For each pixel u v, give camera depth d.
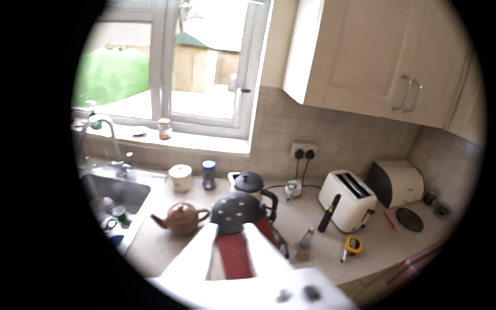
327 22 0.415
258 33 0.824
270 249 0.095
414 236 0.622
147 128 0.830
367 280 0.623
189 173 0.710
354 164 1.046
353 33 0.439
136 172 0.712
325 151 0.956
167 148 0.779
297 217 0.704
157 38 0.725
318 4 0.424
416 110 0.593
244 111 0.962
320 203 0.800
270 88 0.766
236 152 0.861
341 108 0.518
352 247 0.540
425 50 0.503
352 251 0.527
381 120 0.962
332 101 0.503
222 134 0.985
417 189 0.871
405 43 0.479
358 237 0.623
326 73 0.467
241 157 0.870
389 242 0.596
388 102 0.548
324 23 0.415
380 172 0.916
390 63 0.495
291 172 0.964
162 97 0.848
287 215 0.707
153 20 0.690
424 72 0.543
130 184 0.648
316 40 0.428
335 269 0.478
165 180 0.729
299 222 0.678
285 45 0.718
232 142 0.954
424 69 0.539
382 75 0.505
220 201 0.222
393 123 0.993
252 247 0.097
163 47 0.758
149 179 0.700
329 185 0.753
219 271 0.417
